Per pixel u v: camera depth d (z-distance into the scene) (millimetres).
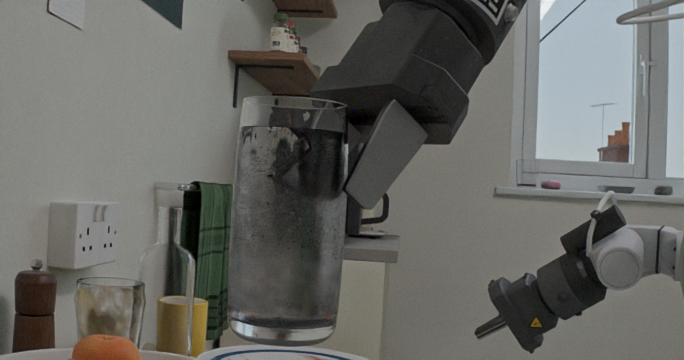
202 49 1613
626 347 2460
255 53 1829
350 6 2595
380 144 428
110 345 642
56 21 926
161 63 1349
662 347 2447
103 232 1024
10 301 845
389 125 431
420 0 470
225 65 1824
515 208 2516
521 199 2514
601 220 1046
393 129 433
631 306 2463
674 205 2458
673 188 2567
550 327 1098
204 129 1668
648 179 2580
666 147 2586
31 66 870
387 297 2526
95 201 1067
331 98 486
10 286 845
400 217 2555
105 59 1093
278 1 2366
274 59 1826
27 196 879
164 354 777
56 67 936
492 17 464
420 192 2550
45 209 928
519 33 2641
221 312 1597
